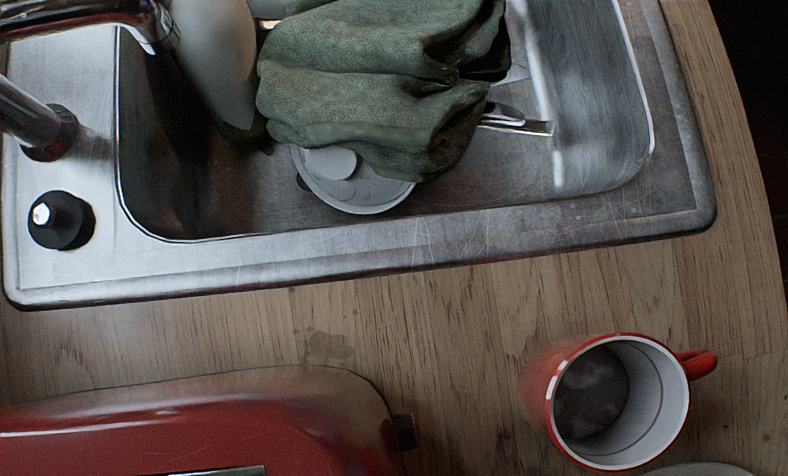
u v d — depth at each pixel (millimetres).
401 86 523
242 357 414
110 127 440
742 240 428
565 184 600
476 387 411
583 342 330
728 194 434
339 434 235
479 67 611
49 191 419
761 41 1191
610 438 374
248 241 425
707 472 379
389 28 547
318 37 530
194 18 497
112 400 265
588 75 532
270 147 605
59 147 429
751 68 1179
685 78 450
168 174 531
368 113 497
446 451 403
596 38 503
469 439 404
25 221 428
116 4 276
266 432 223
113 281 420
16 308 417
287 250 424
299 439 224
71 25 277
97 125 440
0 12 263
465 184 609
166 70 554
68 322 417
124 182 443
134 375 411
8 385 408
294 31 536
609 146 513
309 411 239
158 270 422
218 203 604
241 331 417
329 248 425
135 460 220
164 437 222
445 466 401
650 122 442
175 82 575
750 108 1405
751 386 409
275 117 519
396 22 558
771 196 1366
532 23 631
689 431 404
